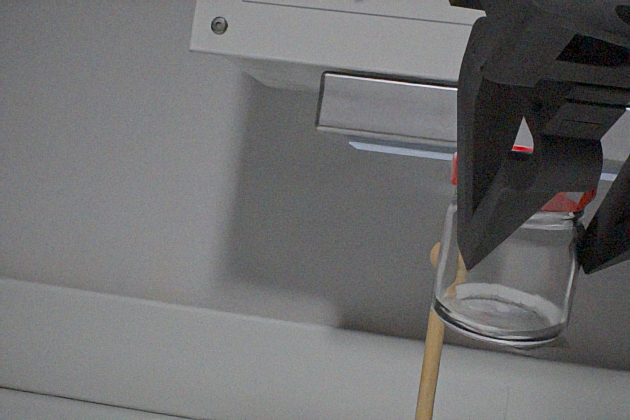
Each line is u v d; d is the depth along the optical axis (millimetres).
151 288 729
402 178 707
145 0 738
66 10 746
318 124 578
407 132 571
